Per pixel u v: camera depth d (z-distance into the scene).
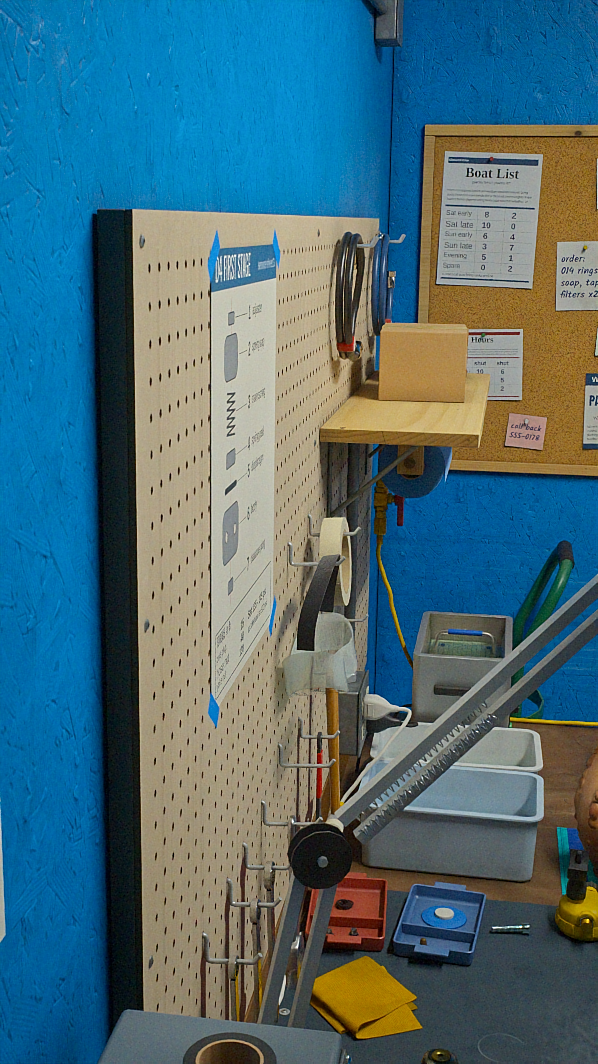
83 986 0.914
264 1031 0.875
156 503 0.937
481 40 2.679
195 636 1.080
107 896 0.961
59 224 0.787
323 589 1.466
